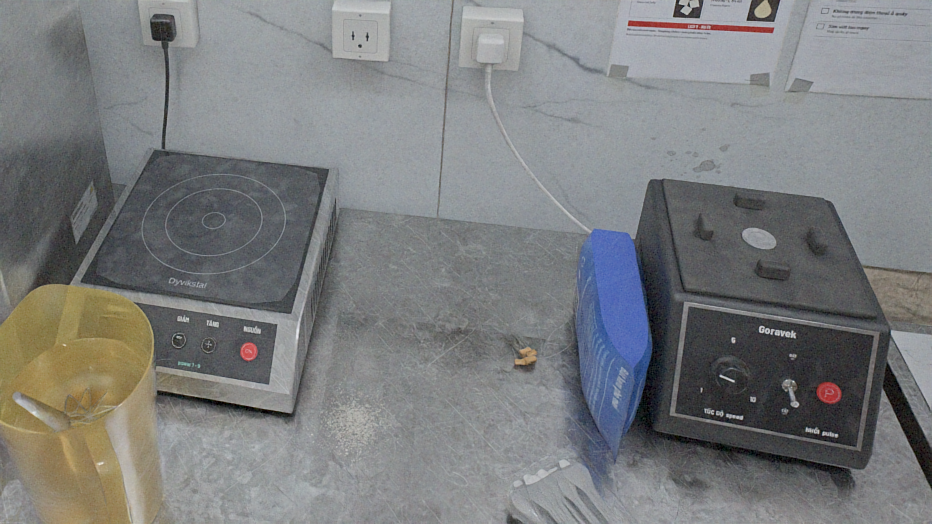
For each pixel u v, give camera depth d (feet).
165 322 3.640
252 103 4.497
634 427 3.412
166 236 4.016
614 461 3.281
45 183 3.708
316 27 4.177
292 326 3.541
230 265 3.830
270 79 4.394
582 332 3.567
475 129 4.275
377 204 4.660
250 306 3.617
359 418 3.511
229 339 3.563
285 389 3.445
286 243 3.935
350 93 4.327
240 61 4.378
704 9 3.699
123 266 3.858
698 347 3.219
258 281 3.737
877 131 3.813
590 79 3.994
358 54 4.064
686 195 3.678
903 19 3.533
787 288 3.200
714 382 3.202
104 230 4.092
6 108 3.332
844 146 3.885
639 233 3.918
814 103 3.811
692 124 3.995
